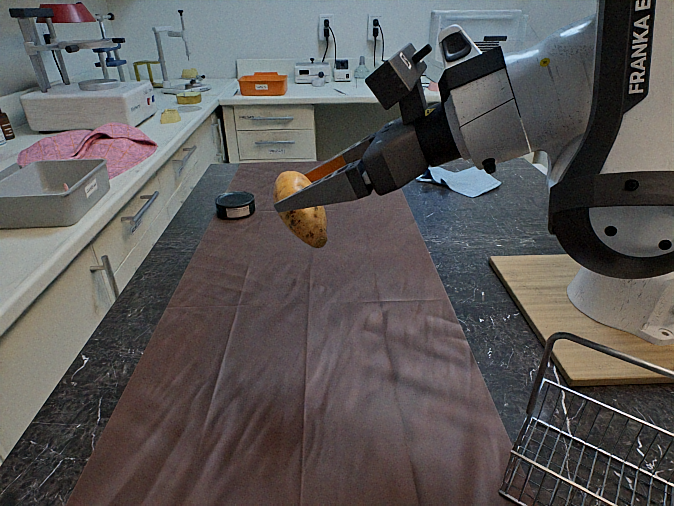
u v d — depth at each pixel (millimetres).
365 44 2223
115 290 845
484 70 355
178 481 424
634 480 422
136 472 432
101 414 495
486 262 778
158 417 490
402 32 2205
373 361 564
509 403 504
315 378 539
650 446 412
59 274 726
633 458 442
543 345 584
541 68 338
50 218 737
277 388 525
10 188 788
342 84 2055
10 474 432
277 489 416
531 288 683
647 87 256
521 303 650
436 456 445
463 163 1259
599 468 433
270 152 1930
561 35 336
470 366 555
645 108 259
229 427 477
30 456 449
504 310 657
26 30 1202
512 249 818
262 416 490
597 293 608
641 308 571
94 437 468
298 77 2059
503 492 408
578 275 653
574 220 287
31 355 650
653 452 448
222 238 863
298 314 650
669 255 267
